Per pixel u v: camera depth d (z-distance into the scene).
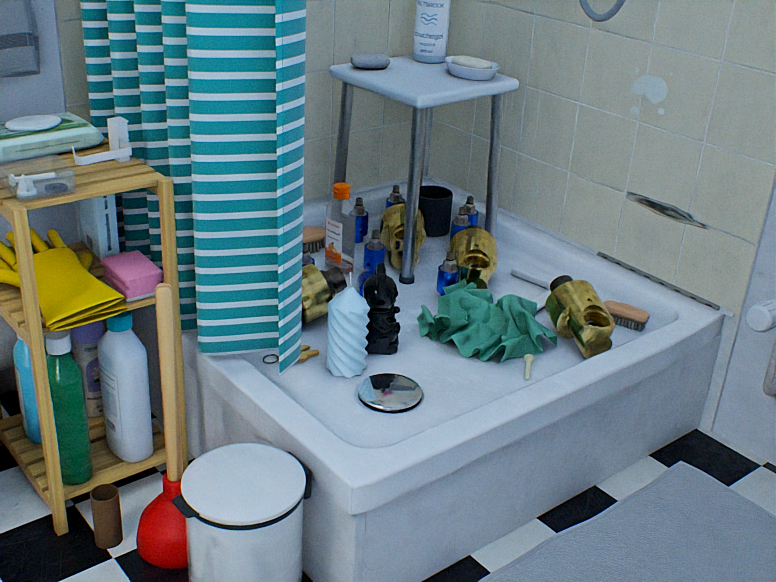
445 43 1.954
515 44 2.015
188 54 1.277
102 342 1.521
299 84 1.300
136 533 1.519
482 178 2.200
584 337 1.642
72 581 1.418
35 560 1.453
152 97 1.449
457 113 2.213
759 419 1.779
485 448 1.401
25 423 1.616
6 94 1.645
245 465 1.283
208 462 1.294
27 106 1.676
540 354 1.678
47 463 1.440
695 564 1.512
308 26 1.969
